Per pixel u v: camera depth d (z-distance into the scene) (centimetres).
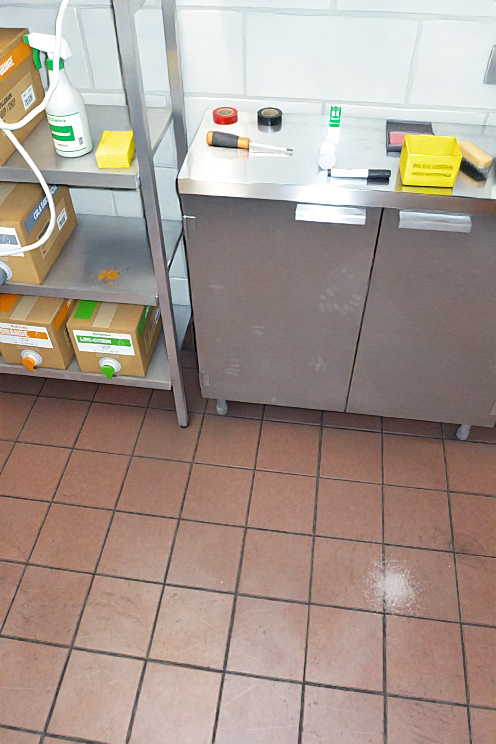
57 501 176.7
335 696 140.1
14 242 144.3
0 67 124.1
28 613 154.1
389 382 166.0
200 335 162.7
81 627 151.6
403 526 170.0
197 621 152.5
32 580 160.2
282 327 156.0
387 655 146.2
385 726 135.8
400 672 143.4
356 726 135.6
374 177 123.9
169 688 141.6
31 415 199.1
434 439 190.5
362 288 142.4
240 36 134.7
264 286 146.3
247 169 127.3
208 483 180.4
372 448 188.4
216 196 129.1
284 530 169.7
